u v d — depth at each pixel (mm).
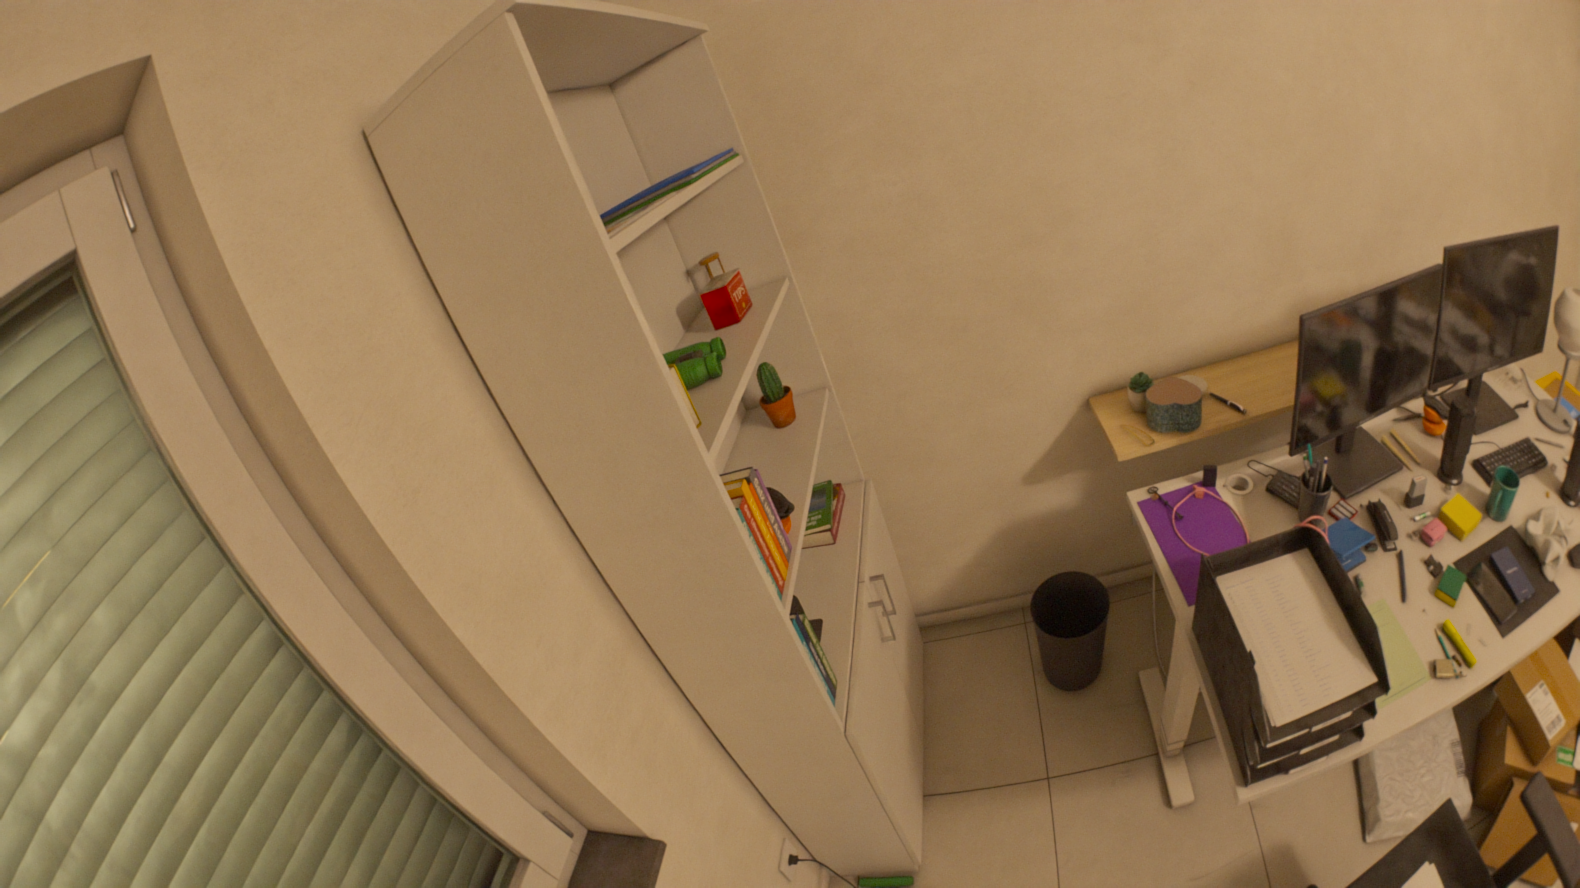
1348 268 1169
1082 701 1632
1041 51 1148
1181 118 1136
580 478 830
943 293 1521
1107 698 1595
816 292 1587
